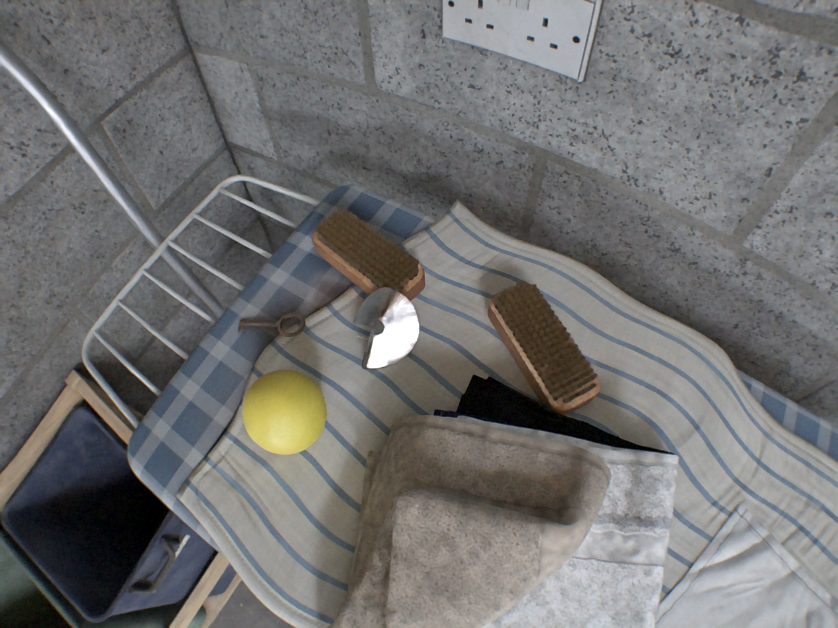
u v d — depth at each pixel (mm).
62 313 646
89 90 518
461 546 264
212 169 832
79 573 605
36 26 428
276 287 446
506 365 404
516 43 380
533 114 449
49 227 561
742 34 270
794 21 246
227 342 419
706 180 393
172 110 675
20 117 455
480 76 444
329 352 412
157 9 542
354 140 638
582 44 347
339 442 374
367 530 322
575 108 416
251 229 1031
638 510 291
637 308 428
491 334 418
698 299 518
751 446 360
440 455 311
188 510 345
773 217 373
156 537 594
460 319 426
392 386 397
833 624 286
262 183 539
